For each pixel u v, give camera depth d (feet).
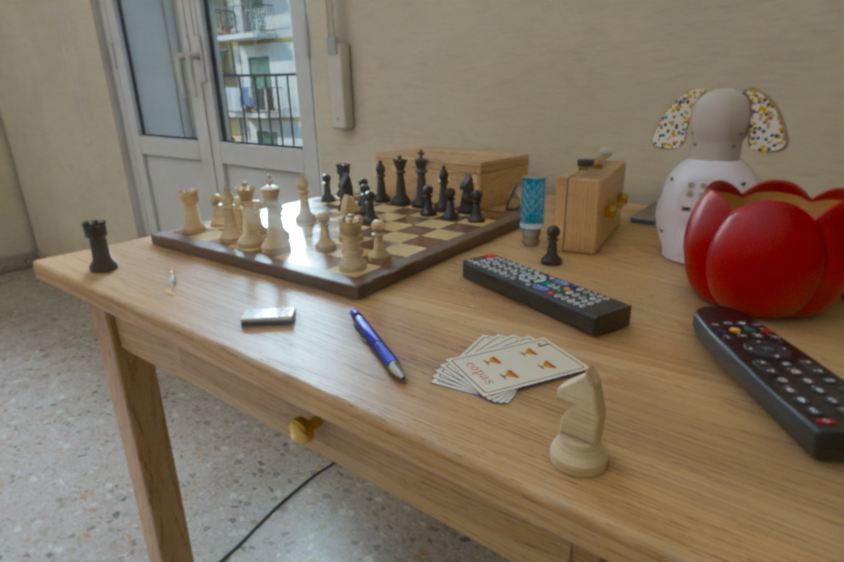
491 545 1.319
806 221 1.512
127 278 2.133
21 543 4.089
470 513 1.319
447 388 1.322
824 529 0.896
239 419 5.550
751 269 1.573
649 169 3.282
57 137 8.470
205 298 1.917
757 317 1.695
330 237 2.466
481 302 1.844
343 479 4.677
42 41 7.845
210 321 1.726
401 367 1.363
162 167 7.084
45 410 5.772
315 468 4.817
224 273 2.174
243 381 1.824
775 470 1.031
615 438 1.128
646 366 1.412
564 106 3.492
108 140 7.469
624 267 2.172
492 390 1.291
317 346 1.548
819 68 2.679
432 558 3.885
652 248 2.416
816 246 1.516
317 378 1.377
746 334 1.405
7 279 9.806
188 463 4.913
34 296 8.976
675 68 3.052
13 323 7.946
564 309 1.650
